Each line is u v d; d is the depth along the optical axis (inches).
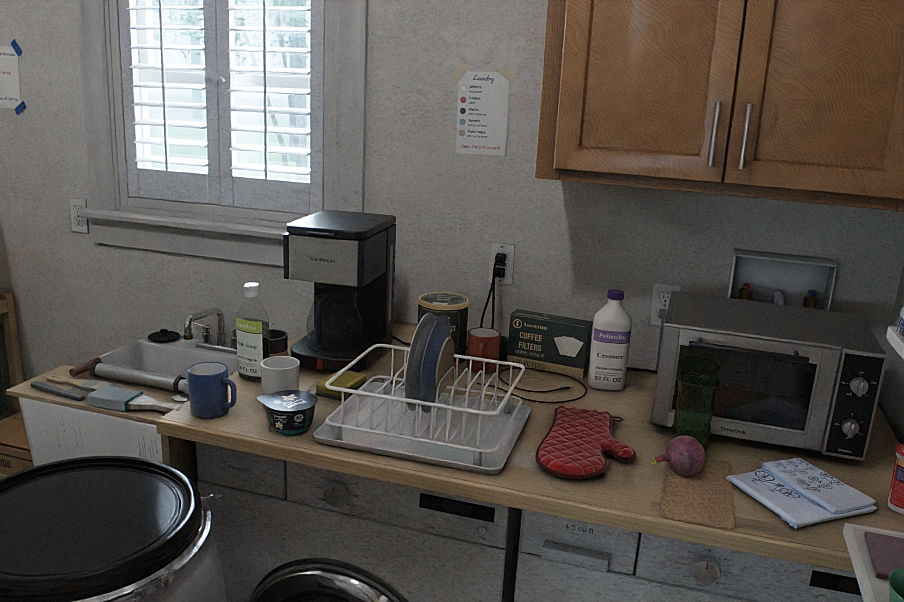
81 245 101.44
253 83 91.40
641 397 71.04
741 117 60.90
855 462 59.96
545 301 84.16
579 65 63.63
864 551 43.19
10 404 113.14
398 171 85.44
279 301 94.31
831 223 73.50
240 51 87.11
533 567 57.37
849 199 60.79
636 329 81.92
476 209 83.87
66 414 77.06
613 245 80.40
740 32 59.37
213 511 65.44
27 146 100.08
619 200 79.05
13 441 96.59
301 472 61.38
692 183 64.14
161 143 93.44
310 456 57.73
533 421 64.89
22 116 99.11
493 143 81.38
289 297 93.74
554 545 55.67
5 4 95.57
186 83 94.13
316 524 62.44
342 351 73.95
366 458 57.17
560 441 59.00
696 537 50.14
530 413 66.45
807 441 59.61
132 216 95.49
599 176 66.29
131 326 102.29
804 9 57.66
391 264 77.99
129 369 81.80
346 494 60.03
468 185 83.45
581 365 74.48
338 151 86.53
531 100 79.14
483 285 85.85
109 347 104.39
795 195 61.94
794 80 59.13
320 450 58.02
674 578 54.01
